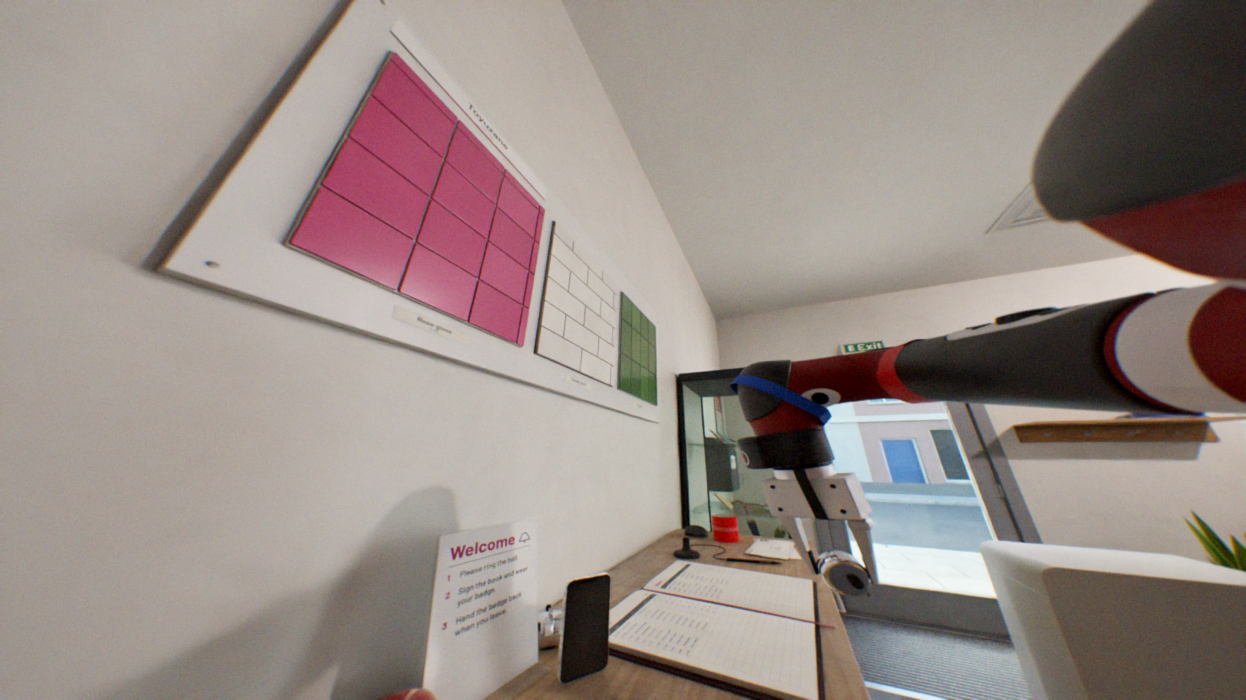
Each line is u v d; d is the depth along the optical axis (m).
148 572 0.235
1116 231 0.091
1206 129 0.058
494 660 0.372
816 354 2.869
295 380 0.324
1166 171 0.066
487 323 0.526
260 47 0.338
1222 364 0.145
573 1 1.047
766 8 1.058
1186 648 0.817
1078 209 0.089
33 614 0.198
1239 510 1.740
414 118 0.460
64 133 0.231
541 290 0.687
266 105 0.335
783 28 1.106
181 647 0.243
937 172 1.647
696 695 0.363
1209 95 0.056
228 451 0.278
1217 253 0.078
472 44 0.633
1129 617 0.867
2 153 0.210
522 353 0.604
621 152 1.377
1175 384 0.162
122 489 0.231
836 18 1.080
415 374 0.434
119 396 0.235
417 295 0.425
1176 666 0.814
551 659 0.426
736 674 0.385
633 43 1.150
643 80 1.262
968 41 1.135
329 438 0.341
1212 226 0.071
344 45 0.397
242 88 0.320
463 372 0.503
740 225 2.032
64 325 0.221
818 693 0.365
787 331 3.044
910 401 0.369
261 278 0.299
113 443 0.230
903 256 2.320
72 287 0.225
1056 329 0.206
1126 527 1.866
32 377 0.208
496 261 0.566
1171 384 0.163
